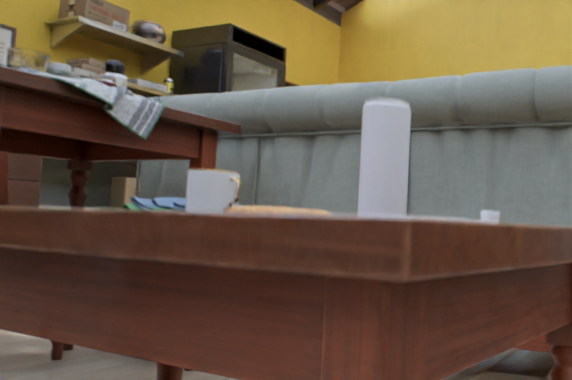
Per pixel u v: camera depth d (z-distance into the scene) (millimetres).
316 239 289
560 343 695
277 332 371
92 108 1338
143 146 1465
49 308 485
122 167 3985
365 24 6247
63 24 3509
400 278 266
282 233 299
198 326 404
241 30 4222
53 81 1204
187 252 330
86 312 462
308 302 362
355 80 6246
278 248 300
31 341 1906
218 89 4120
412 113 1610
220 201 707
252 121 1817
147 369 1611
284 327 369
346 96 1674
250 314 383
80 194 1822
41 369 1564
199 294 405
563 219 1487
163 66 4303
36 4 3468
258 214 308
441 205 1618
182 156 1679
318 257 288
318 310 358
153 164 2034
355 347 329
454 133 1608
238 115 1824
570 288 681
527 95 1469
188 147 1596
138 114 1380
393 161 643
